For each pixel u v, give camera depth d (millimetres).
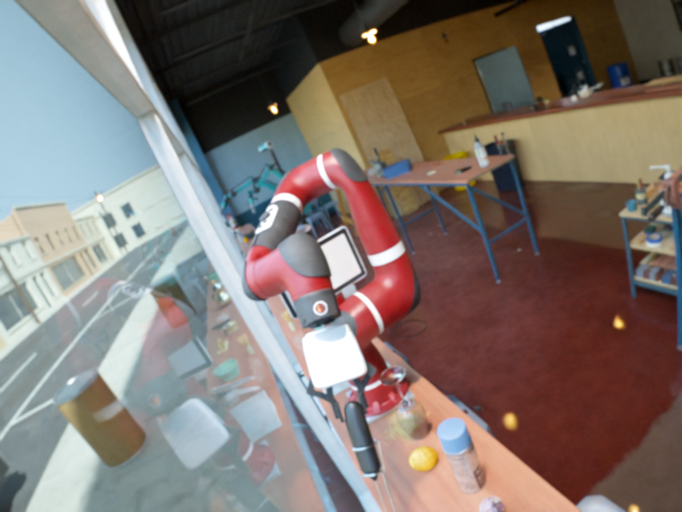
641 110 3501
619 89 4052
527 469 774
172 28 4607
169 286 6624
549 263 3469
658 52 8055
